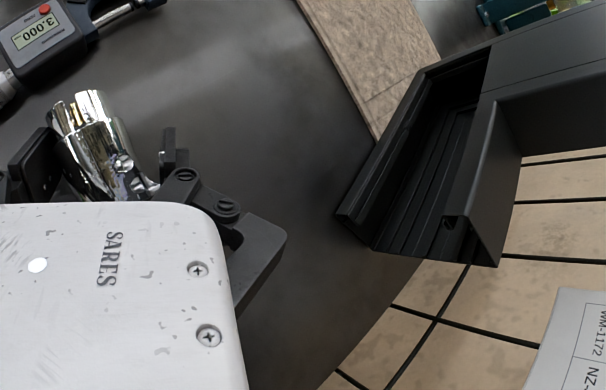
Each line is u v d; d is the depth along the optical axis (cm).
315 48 22.5
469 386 49.9
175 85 16.7
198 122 17.4
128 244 6.3
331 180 22.4
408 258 26.7
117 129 12.1
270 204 19.7
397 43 27.7
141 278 5.7
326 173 22.2
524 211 85.4
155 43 16.0
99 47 14.2
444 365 58.6
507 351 51.2
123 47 14.9
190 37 17.2
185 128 17.0
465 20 39.4
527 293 60.1
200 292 6.0
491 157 14.2
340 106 23.4
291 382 19.5
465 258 16.3
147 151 15.7
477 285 73.8
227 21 18.6
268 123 19.9
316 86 22.3
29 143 9.4
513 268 69.8
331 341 21.6
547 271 60.8
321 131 22.2
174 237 7.1
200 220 8.1
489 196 13.7
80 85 13.6
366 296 23.7
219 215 10.3
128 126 15.2
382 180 22.1
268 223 11.0
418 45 29.8
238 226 10.4
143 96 15.6
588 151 83.9
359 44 24.6
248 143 19.1
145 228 7.0
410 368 63.6
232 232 10.4
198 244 7.2
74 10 12.0
